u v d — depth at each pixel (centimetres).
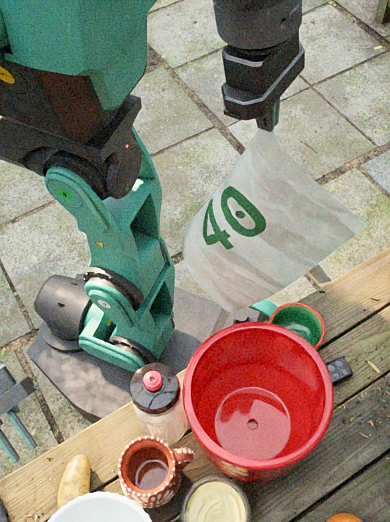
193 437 87.5
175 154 227.3
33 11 54.9
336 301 100.0
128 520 78.1
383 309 100.8
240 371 88.8
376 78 249.4
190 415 71.9
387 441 86.3
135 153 92.4
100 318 148.6
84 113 71.1
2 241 205.8
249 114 59.4
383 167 220.3
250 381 89.6
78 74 62.1
